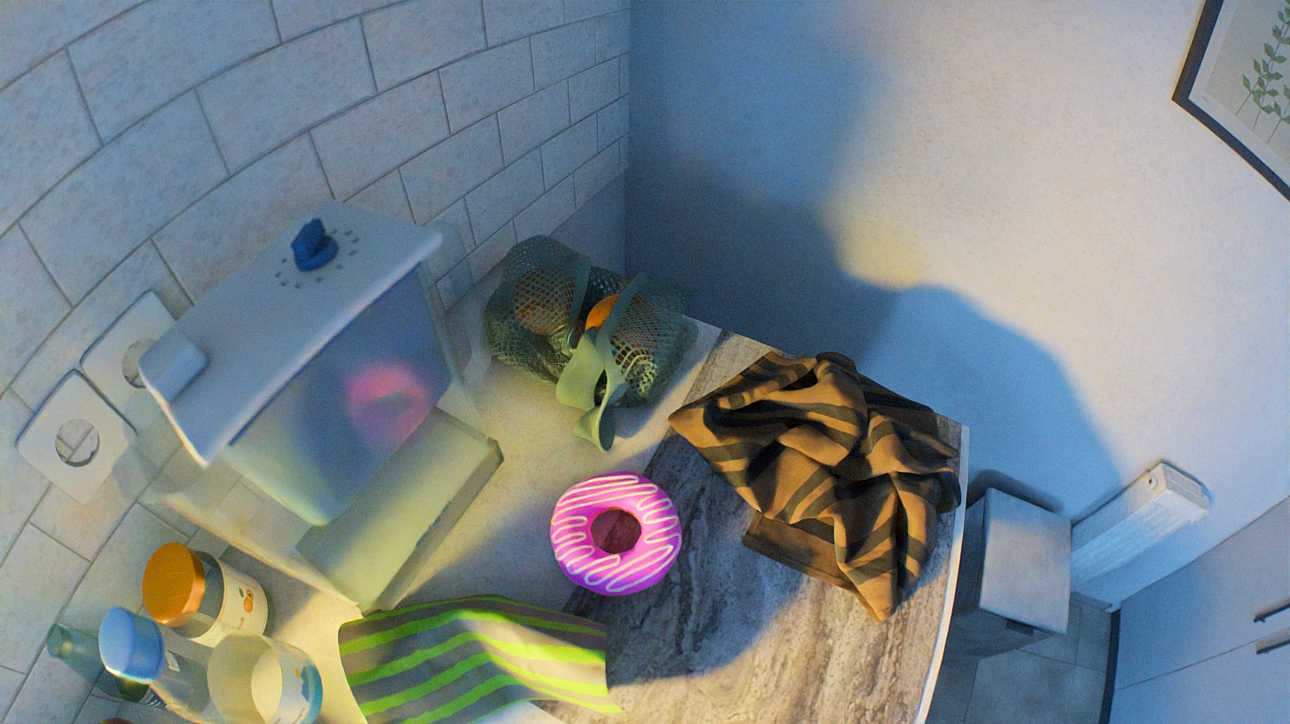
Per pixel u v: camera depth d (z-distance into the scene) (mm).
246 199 274
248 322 188
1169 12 200
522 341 468
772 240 808
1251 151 196
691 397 462
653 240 944
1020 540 746
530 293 458
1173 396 496
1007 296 627
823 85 576
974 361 741
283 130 278
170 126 195
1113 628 861
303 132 294
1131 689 601
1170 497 507
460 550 359
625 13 615
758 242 826
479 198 523
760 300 916
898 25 462
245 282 209
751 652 305
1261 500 381
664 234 920
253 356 173
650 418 448
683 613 327
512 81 483
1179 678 444
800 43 548
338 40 280
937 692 902
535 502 390
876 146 598
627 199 901
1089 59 330
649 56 669
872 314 801
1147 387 531
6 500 122
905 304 750
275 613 305
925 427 432
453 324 531
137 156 181
